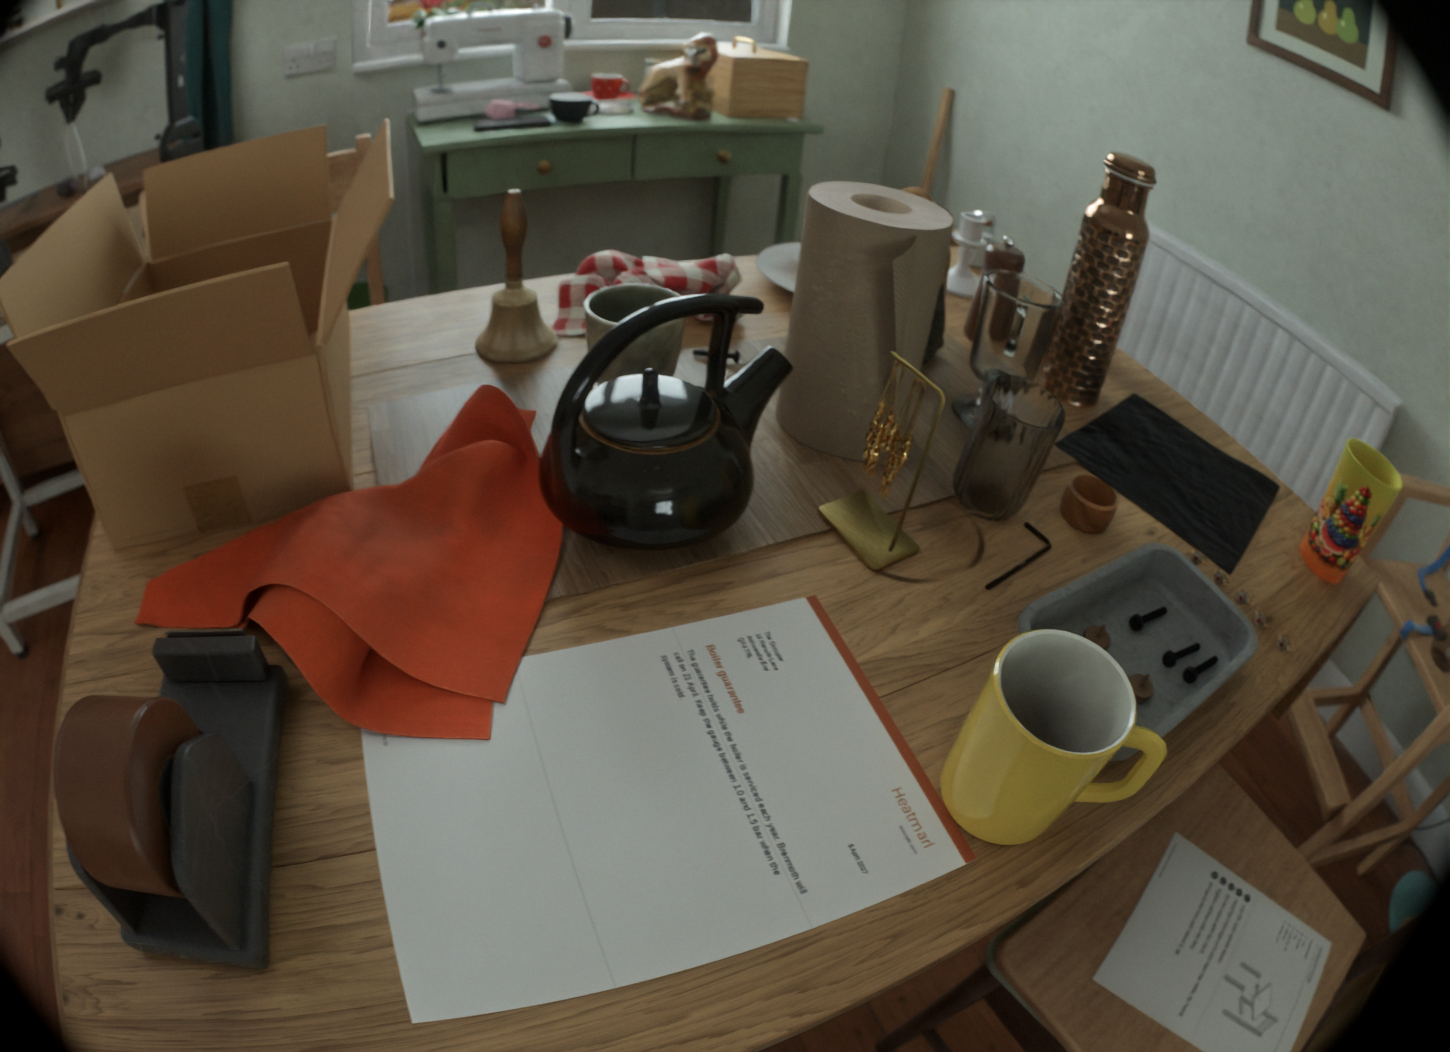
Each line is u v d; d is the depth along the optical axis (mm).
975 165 2126
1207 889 585
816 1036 867
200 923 263
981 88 1991
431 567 484
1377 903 881
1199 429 749
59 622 1248
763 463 617
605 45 1876
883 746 419
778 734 423
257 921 276
